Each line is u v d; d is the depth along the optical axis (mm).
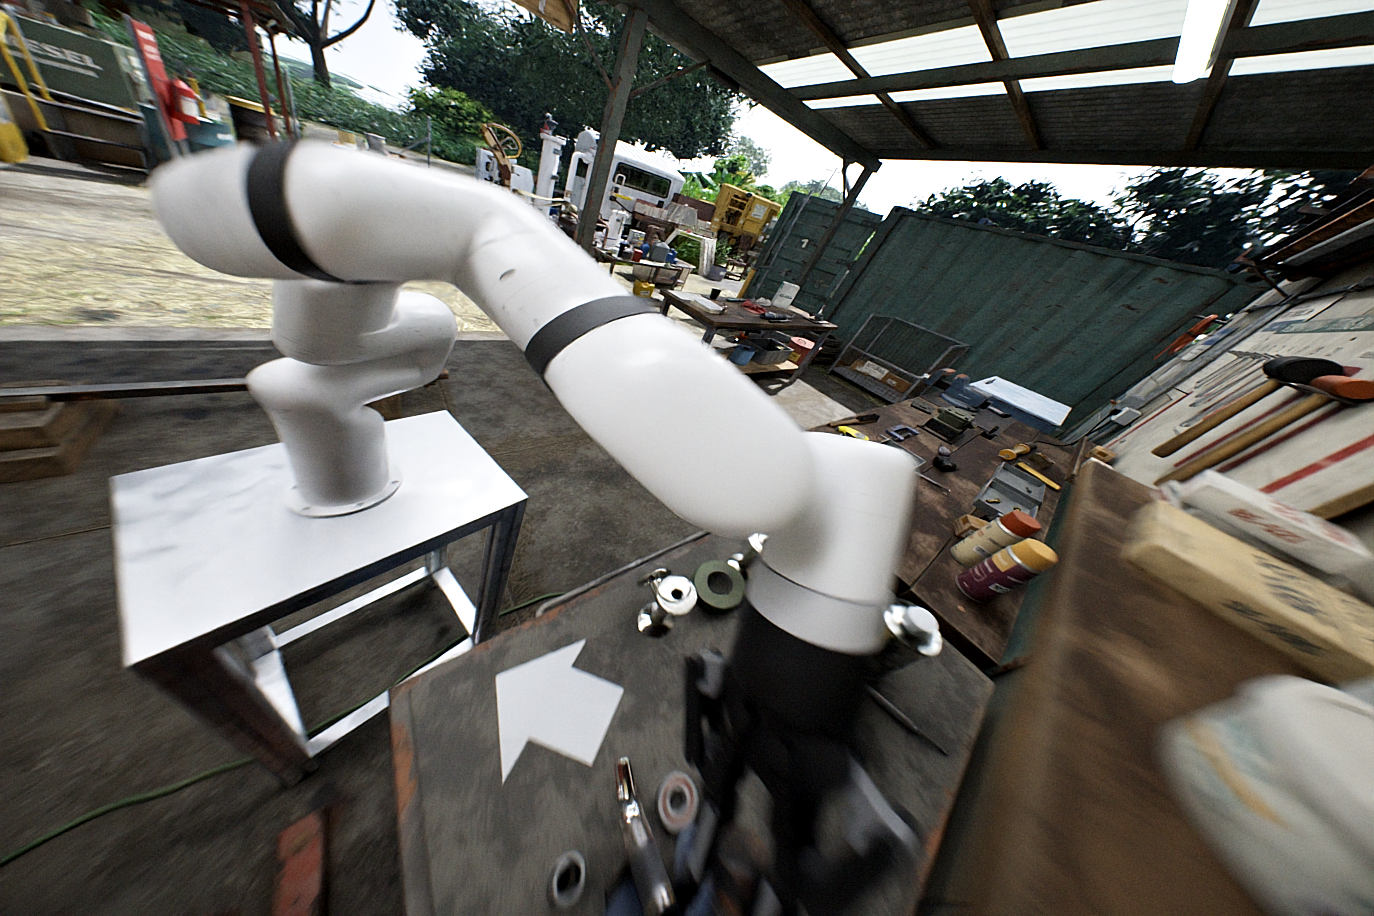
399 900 677
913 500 1024
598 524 1539
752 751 193
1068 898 107
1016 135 2642
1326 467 459
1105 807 131
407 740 347
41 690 777
